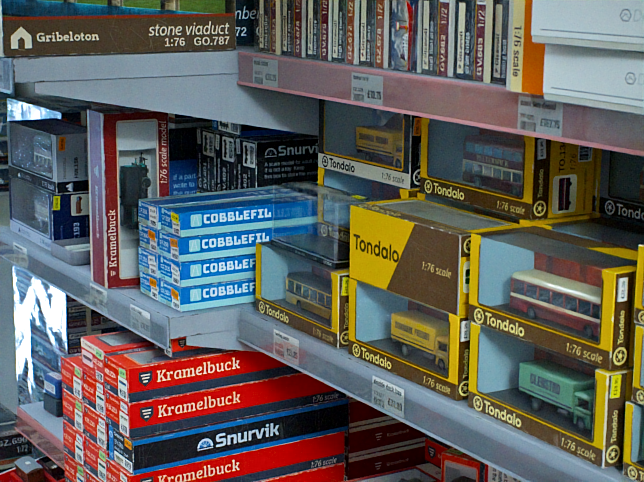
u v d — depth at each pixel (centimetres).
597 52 111.9
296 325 168.3
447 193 155.4
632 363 124.2
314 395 193.3
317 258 164.4
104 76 163.1
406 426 205.5
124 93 165.1
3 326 385.9
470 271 138.0
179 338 181.1
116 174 185.2
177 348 181.3
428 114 138.8
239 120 174.0
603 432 123.6
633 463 121.1
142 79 166.0
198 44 169.8
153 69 166.2
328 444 196.0
